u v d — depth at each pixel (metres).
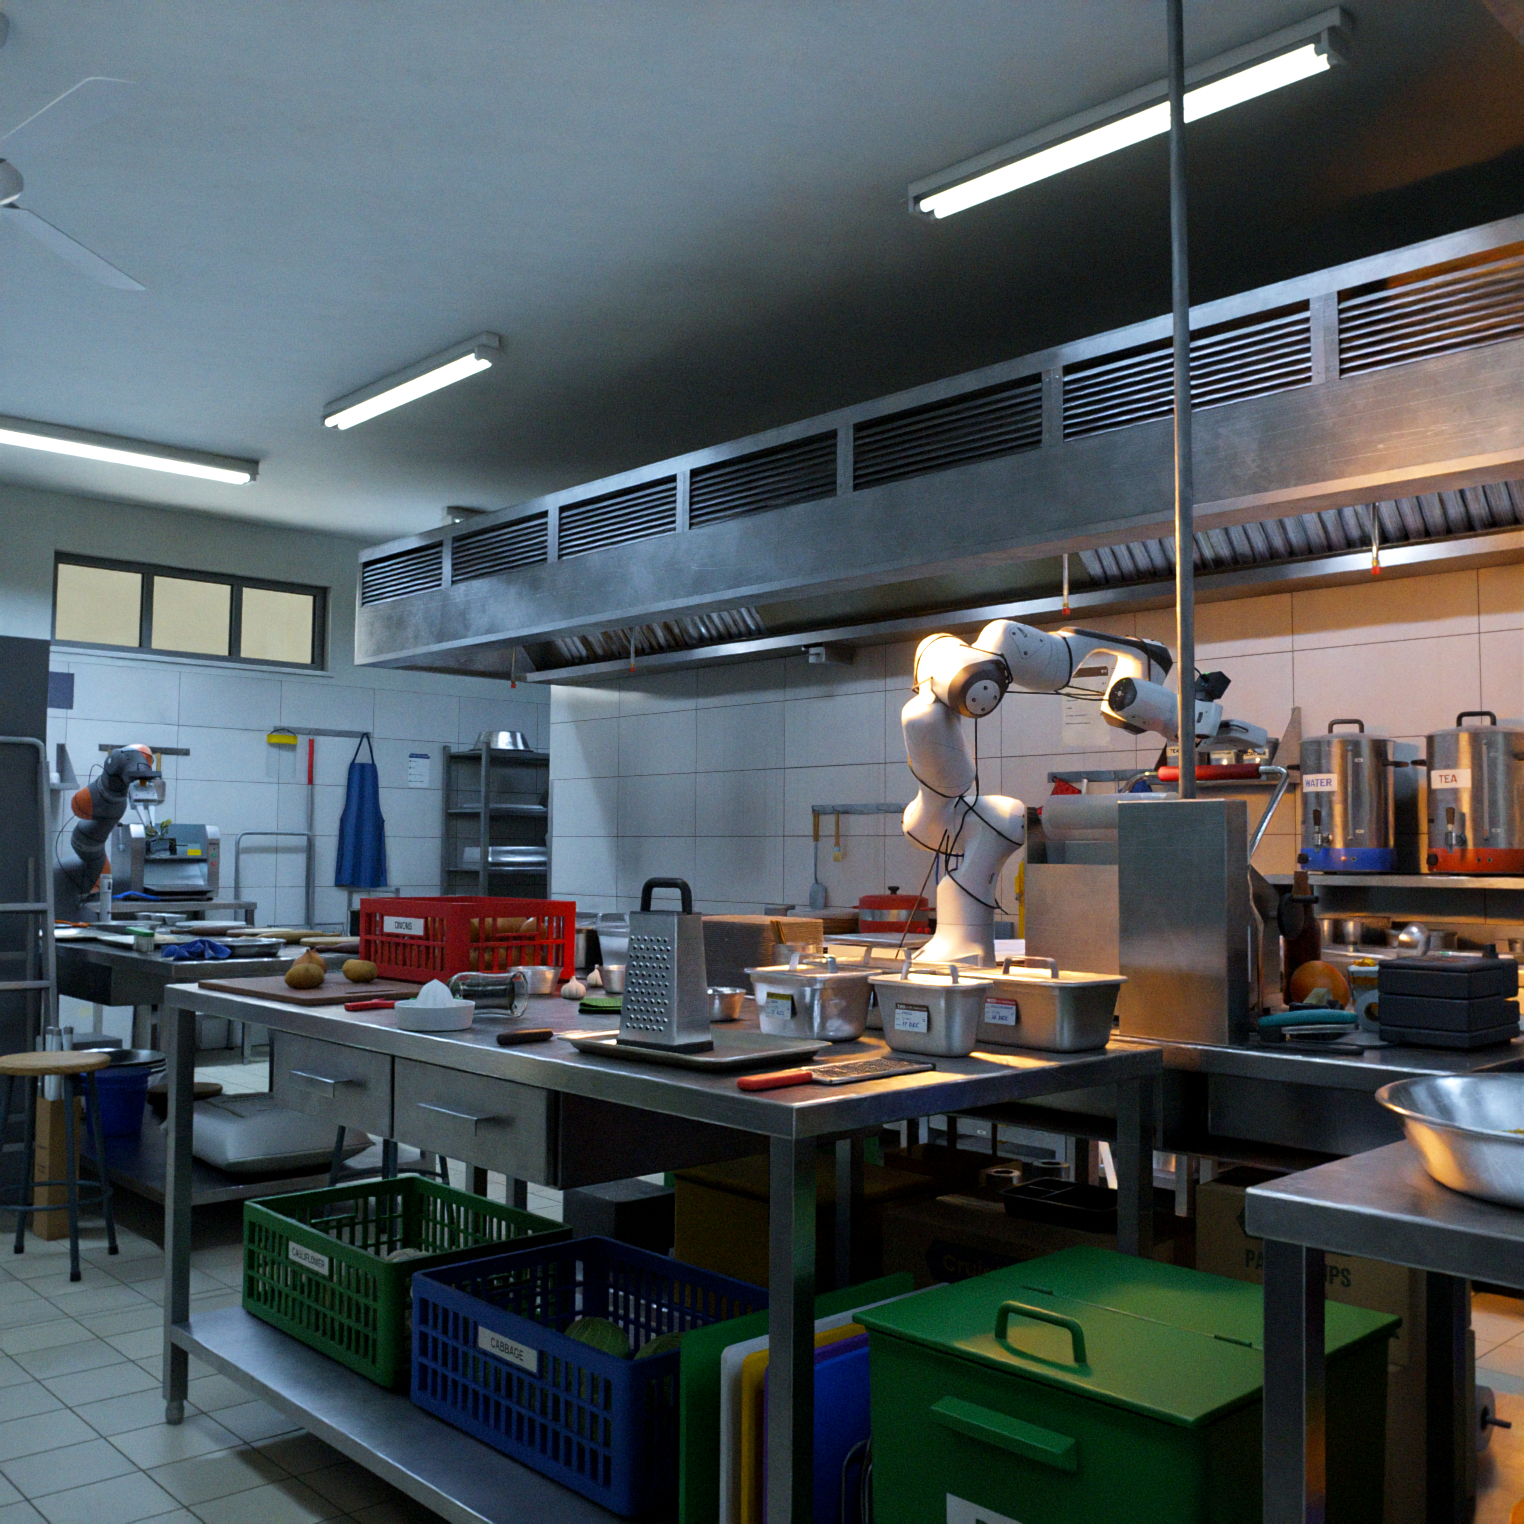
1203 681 2.854
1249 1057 2.094
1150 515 3.876
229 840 8.368
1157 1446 1.323
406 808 9.146
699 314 5.152
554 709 7.884
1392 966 2.150
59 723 7.759
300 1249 2.781
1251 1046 2.114
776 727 6.624
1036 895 2.573
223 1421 2.895
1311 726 4.782
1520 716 4.305
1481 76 3.484
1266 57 3.335
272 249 4.598
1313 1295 1.211
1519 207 4.195
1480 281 3.275
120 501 7.991
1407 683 4.557
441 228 4.441
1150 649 2.840
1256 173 4.022
